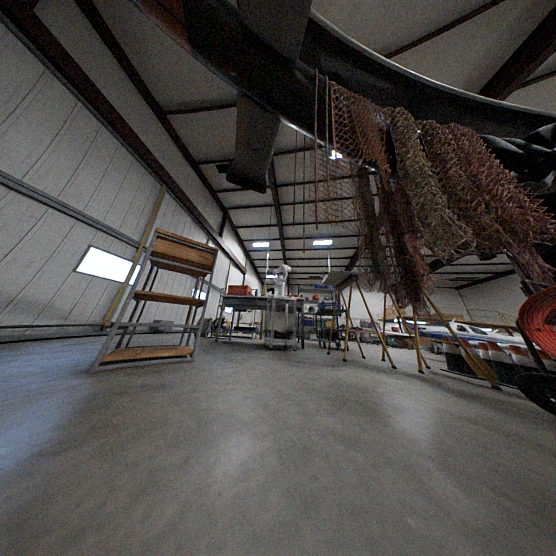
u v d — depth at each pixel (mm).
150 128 5497
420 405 787
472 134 1416
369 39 4463
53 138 3658
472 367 2292
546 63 5258
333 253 13556
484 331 8927
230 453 361
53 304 3490
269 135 1450
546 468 568
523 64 4821
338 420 524
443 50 4736
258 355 1651
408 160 1175
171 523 262
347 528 272
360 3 4136
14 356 1694
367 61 1732
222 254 9921
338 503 298
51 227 3482
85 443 419
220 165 6747
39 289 3358
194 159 7159
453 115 2210
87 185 3959
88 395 665
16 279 3184
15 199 3222
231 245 11257
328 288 5204
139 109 5259
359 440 449
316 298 5116
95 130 4229
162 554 239
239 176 1829
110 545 253
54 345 2383
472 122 2314
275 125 1391
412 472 393
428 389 1107
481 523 340
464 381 1716
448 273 15136
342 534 265
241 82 1164
